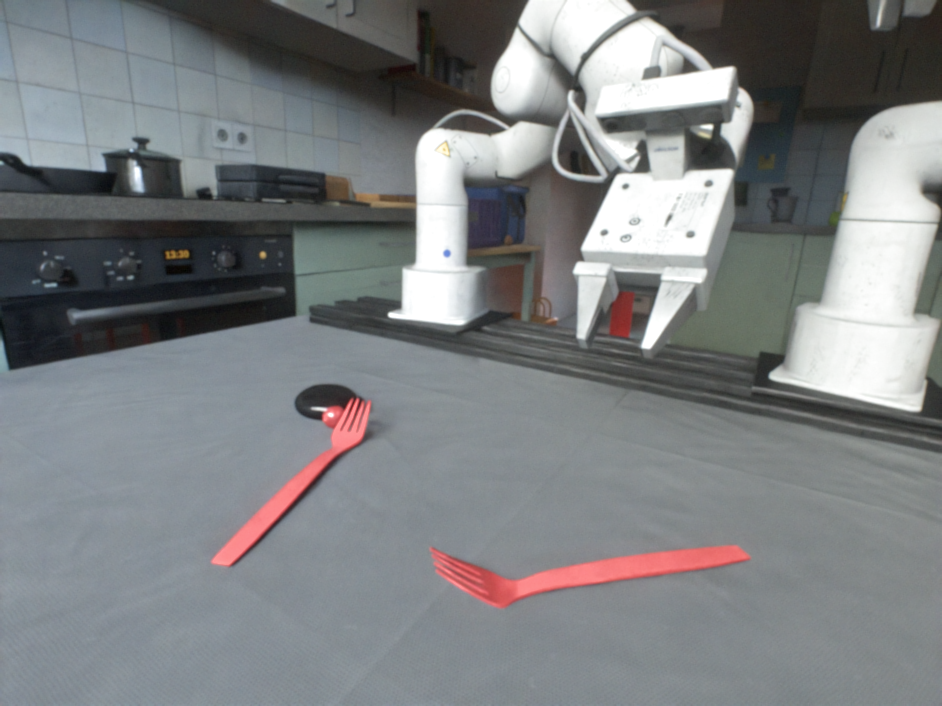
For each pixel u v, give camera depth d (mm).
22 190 915
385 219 1524
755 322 2502
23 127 1257
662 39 366
